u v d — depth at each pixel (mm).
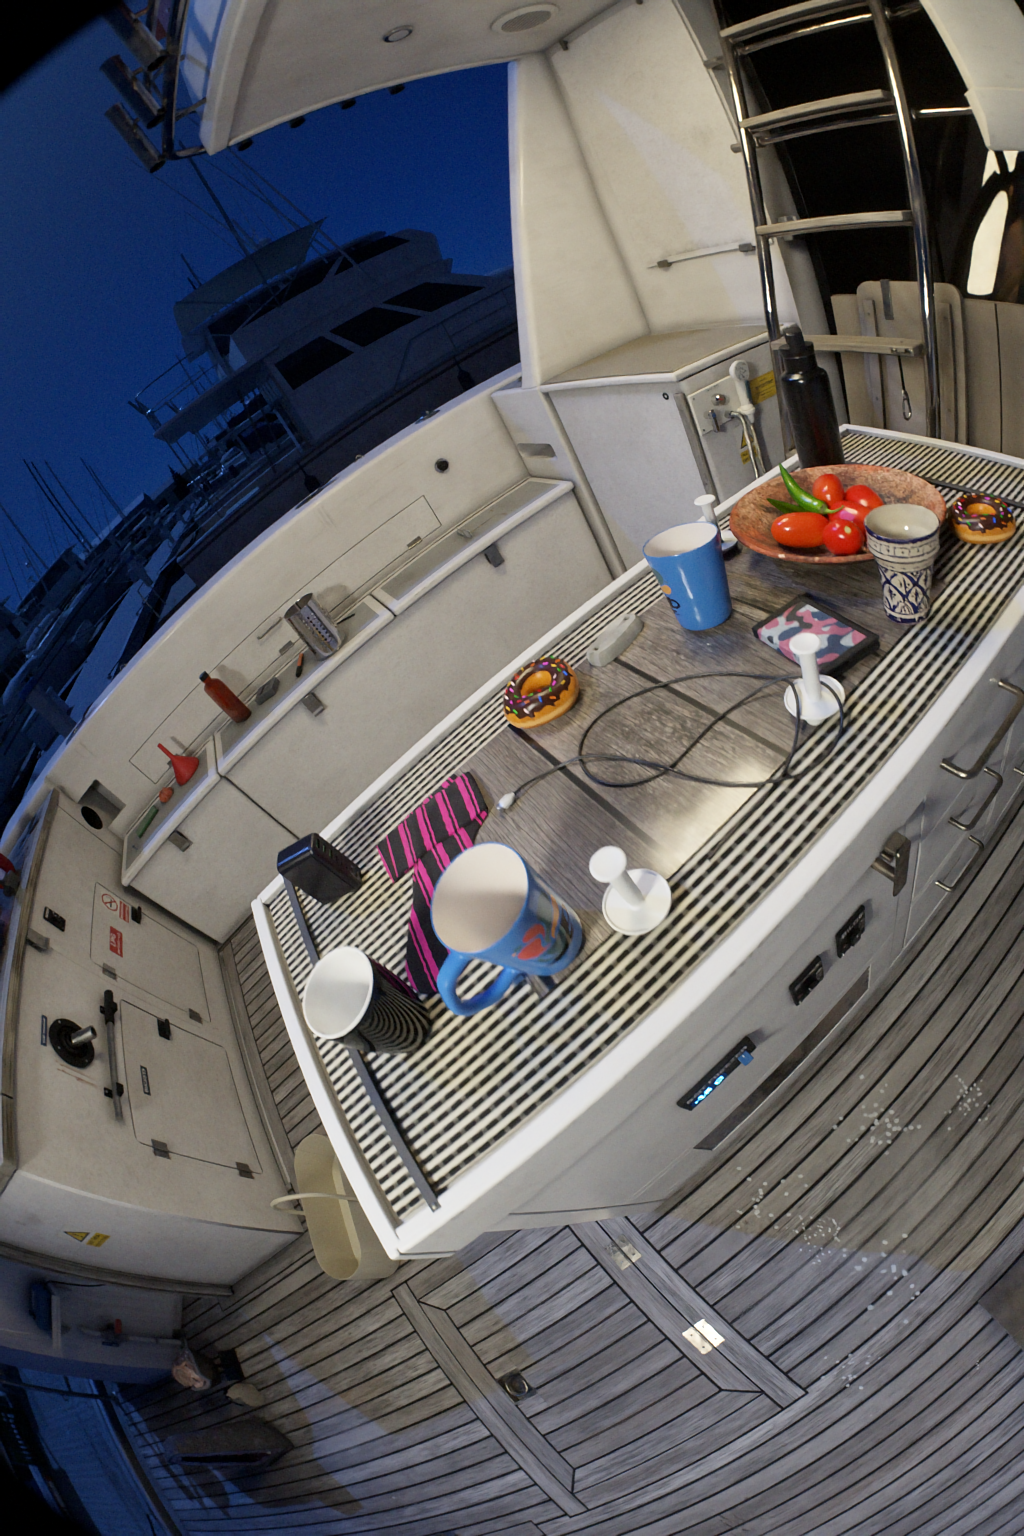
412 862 618
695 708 620
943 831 765
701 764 571
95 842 1397
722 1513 420
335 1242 930
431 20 385
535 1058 444
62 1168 536
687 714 618
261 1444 504
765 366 1254
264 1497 404
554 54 714
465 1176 388
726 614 678
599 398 1397
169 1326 781
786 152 847
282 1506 393
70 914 1075
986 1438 386
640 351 1405
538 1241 908
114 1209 602
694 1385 643
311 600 1510
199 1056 1223
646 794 571
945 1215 721
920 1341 581
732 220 1050
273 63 306
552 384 1469
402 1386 712
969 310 928
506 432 1865
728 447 1323
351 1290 890
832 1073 961
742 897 475
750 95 719
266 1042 1412
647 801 566
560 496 1812
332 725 1710
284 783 1680
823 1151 876
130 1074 919
